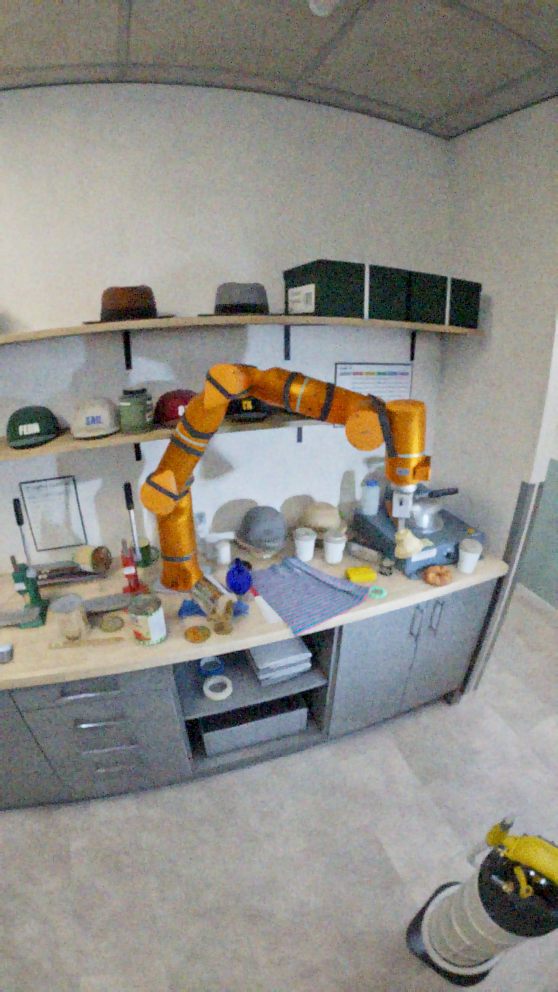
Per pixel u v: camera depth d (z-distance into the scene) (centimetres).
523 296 125.5
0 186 97.1
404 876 115.6
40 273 113.7
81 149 100.7
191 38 75.4
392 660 153.7
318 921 102.9
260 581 145.5
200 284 132.6
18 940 85.8
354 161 128.5
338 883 115.7
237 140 114.3
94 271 119.4
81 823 133.9
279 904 109.3
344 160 127.4
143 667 110.8
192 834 134.5
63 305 120.5
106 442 117.5
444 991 75.0
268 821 140.7
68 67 79.6
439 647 162.0
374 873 118.1
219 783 157.0
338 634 139.4
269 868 122.2
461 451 174.2
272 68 92.8
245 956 91.9
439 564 150.6
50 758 119.4
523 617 250.9
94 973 81.2
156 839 131.4
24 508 142.3
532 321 124.7
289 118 115.2
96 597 135.7
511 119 102.4
